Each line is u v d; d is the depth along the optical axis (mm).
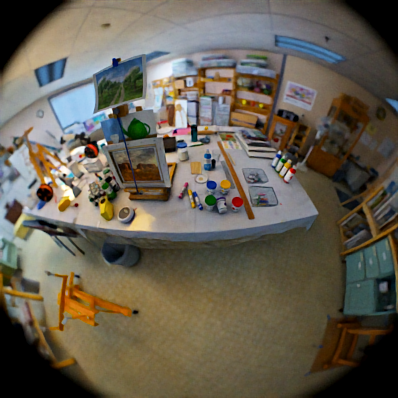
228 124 2799
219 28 741
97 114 2456
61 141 761
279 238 1175
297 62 1093
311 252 996
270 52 1240
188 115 3047
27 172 857
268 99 2057
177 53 1796
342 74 667
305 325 451
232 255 1086
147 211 621
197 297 807
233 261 1042
